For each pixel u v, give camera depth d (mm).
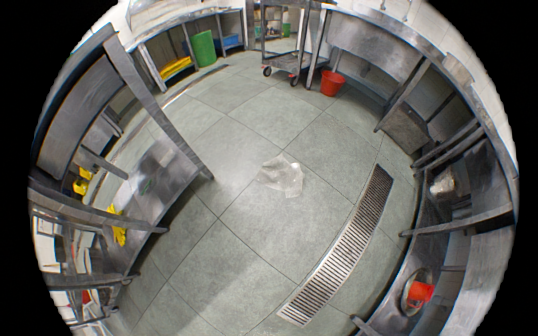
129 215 509
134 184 567
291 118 931
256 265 639
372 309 529
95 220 196
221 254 649
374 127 962
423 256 459
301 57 745
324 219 716
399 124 762
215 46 1250
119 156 846
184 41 971
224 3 618
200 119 932
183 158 615
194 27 857
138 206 532
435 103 525
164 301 520
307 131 895
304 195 755
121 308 397
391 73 472
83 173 598
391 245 661
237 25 1056
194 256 636
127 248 451
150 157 621
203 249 652
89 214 168
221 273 617
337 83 875
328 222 711
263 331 511
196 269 614
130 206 525
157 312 478
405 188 788
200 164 592
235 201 737
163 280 569
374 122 986
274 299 582
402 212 729
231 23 1032
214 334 482
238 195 748
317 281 611
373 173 809
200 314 524
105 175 776
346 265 636
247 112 946
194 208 718
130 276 451
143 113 1036
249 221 707
